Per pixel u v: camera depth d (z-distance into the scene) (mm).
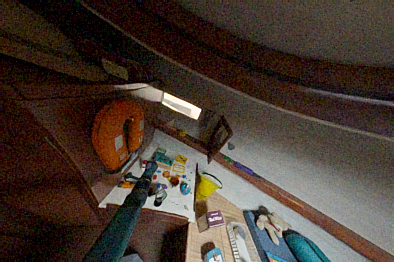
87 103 377
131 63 660
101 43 620
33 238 1033
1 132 336
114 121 408
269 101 394
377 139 805
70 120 353
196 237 886
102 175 602
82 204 707
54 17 658
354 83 323
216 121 1046
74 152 403
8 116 300
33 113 291
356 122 359
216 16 335
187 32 356
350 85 326
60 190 583
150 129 1098
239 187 1198
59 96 306
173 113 1127
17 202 650
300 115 396
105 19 441
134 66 667
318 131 851
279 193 887
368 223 918
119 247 227
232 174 1179
